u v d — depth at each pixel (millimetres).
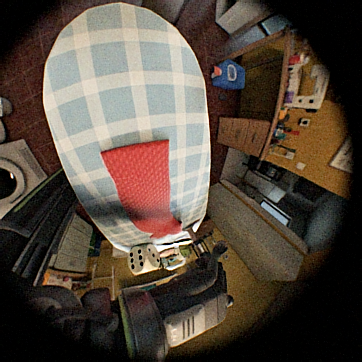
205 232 1305
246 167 2344
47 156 612
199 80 73
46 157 610
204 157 131
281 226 655
